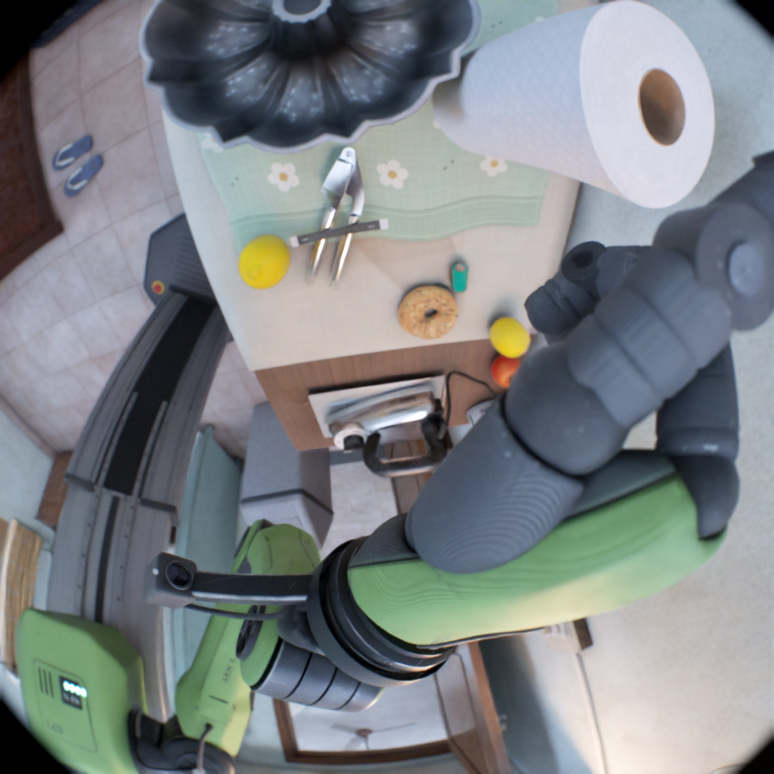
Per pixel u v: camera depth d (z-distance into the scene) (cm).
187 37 8.0
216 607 25.6
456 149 25.6
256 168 23.1
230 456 194.1
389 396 51.9
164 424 52.0
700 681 10.6
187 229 64.9
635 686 20.9
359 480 255.5
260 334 39.0
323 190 25.7
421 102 15.3
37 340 80.4
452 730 73.2
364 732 168.5
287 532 26.6
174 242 66.1
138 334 59.1
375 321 41.7
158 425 50.7
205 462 147.9
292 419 55.7
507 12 12.4
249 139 14.9
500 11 12.4
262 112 18.2
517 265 38.5
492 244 35.6
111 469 38.1
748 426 14.6
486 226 33.5
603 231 29.9
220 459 167.1
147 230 76.5
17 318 64.8
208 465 150.6
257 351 41.0
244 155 21.6
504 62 9.6
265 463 131.1
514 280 40.4
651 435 27.9
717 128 8.8
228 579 8.4
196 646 81.9
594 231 31.5
